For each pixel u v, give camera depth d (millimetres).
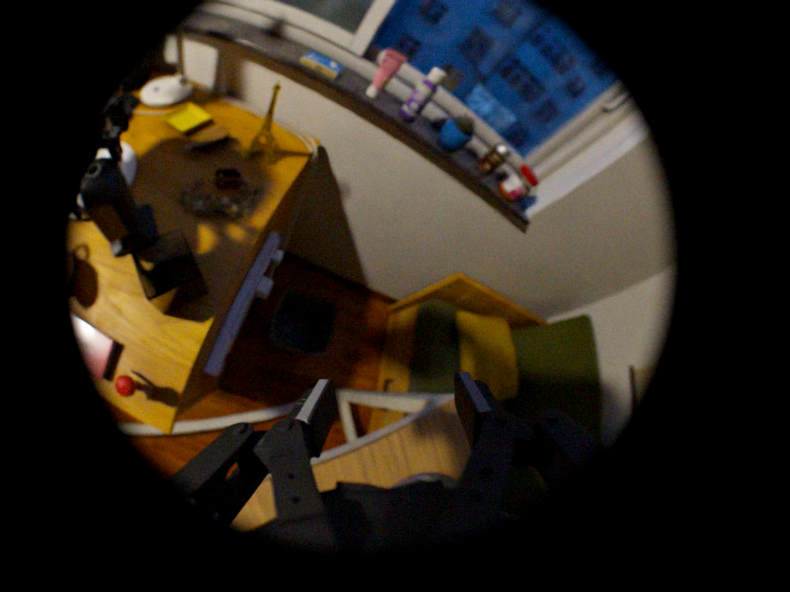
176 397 238
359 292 1332
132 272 269
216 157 425
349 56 510
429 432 358
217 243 361
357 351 1169
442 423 378
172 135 389
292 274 1182
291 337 1039
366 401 699
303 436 78
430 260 978
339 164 678
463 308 1162
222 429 727
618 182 485
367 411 1048
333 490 50
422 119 591
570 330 924
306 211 876
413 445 335
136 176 320
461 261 942
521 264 878
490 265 925
